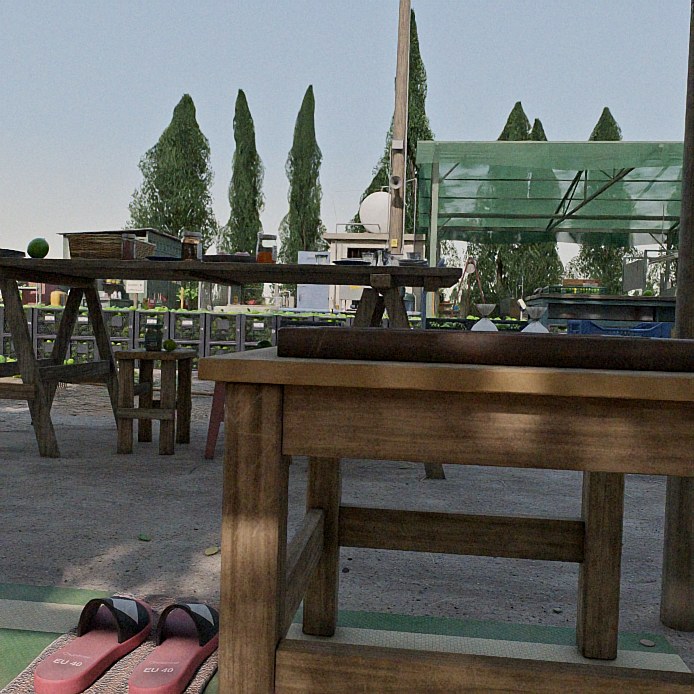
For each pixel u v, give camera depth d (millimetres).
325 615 1155
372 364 608
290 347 679
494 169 13429
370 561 1534
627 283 11806
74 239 2541
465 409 626
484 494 2180
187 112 21022
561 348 650
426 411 630
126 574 1414
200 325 6791
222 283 2906
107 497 2021
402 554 1588
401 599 1331
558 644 1156
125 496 2038
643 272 10929
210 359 624
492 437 624
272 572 644
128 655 1061
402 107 10879
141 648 1084
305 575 965
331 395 640
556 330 6394
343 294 10897
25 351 2540
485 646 1140
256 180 20404
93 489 2108
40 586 1331
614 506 1096
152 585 1361
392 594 1354
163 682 925
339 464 1148
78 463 2468
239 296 17338
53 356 3216
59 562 1468
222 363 622
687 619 1224
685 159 1231
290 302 13135
